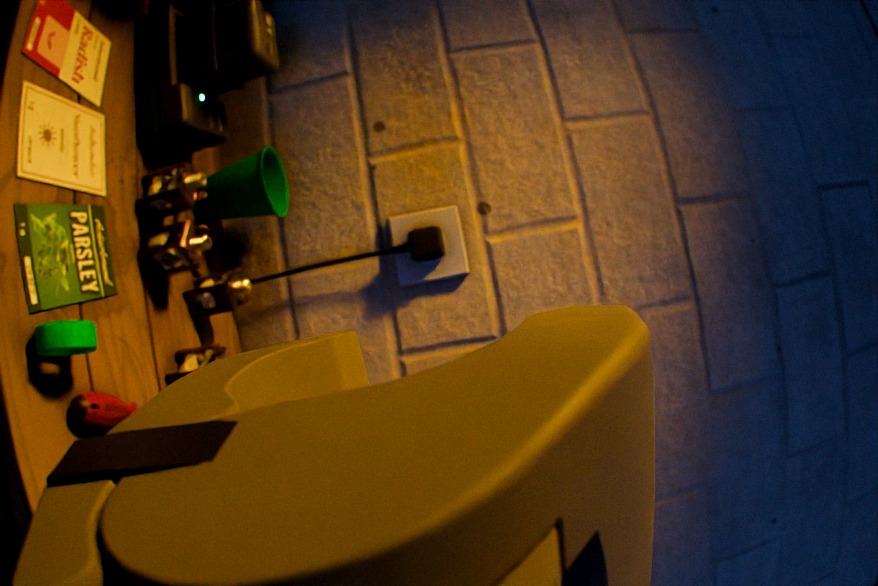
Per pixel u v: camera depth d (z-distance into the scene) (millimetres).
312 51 647
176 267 457
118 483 53
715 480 587
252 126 648
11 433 236
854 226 585
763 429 585
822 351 583
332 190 636
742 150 603
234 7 446
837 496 569
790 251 593
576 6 626
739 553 578
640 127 613
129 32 424
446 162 628
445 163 628
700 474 590
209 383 89
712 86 609
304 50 648
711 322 598
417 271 612
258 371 102
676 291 602
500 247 619
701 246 602
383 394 71
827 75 595
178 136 469
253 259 639
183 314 502
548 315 110
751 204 599
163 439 63
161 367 442
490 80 629
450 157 628
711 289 599
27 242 279
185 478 54
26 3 259
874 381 573
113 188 400
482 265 620
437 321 621
